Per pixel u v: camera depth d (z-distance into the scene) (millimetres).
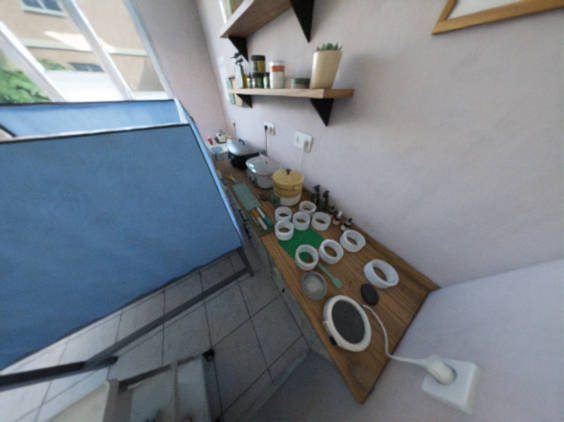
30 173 246
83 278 419
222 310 1105
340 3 395
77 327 523
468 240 358
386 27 338
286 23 566
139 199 361
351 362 356
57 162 255
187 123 329
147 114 1198
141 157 315
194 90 1639
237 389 814
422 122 347
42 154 241
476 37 250
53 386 822
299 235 661
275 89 565
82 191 298
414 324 405
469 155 306
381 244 577
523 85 232
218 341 969
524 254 295
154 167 339
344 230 667
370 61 387
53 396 796
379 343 383
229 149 1147
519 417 157
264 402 752
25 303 366
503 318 250
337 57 387
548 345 185
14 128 912
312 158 745
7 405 773
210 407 768
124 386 403
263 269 1356
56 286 388
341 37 424
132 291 564
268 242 635
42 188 263
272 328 1021
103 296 495
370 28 362
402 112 372
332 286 493
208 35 1328
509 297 273
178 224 476
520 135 250
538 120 233
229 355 918
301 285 496
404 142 392
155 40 1289
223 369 872
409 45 318
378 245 587
